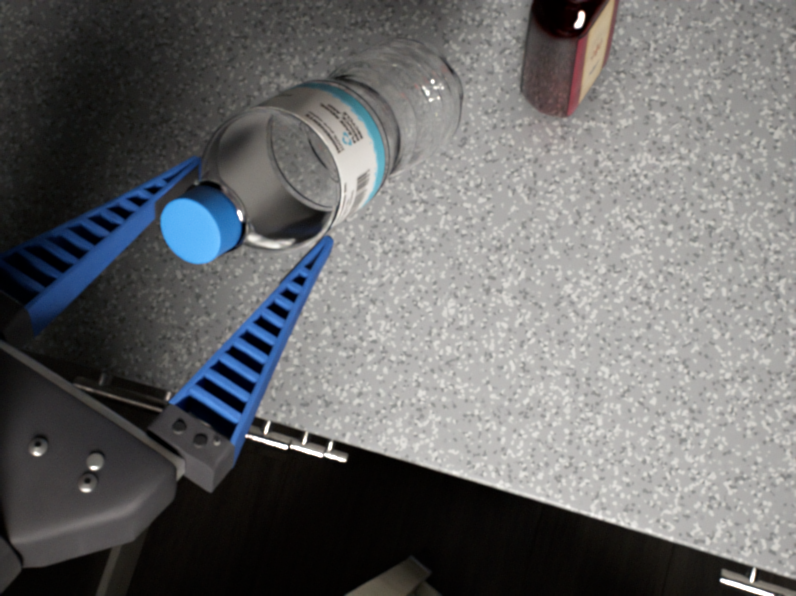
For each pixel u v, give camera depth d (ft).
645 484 2.075
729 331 2.113
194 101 2.313
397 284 2.195
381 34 2.300
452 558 4.991
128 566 5.026
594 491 2.082
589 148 2.209
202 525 5.133
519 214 2.197
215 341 2.211
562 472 2.094
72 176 2.308
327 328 2.193
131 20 2.362
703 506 2.057
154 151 2.301
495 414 2.127
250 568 5.073
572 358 2.133
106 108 2.330
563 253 2.174
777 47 2.209
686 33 2.233
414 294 2.188
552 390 2.125
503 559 4.968
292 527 5.089
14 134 2.339
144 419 4.803
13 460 1.164
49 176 2.313
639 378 2.113
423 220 2.215
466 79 2.262
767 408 2.079
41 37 2.375
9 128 2.342
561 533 4.964
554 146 2.217
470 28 2.282
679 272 2.144
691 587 4.867
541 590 4.927
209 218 1.279
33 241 1.339
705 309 2.125
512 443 2.114
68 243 1.369
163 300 2.238
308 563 5.051
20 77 2.362
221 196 1.306
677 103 2.208
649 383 2.109
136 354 2.222
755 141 2.177
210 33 2.338
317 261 1.409
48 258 1.362
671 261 2.149
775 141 2.174
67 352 2.237
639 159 2.194
